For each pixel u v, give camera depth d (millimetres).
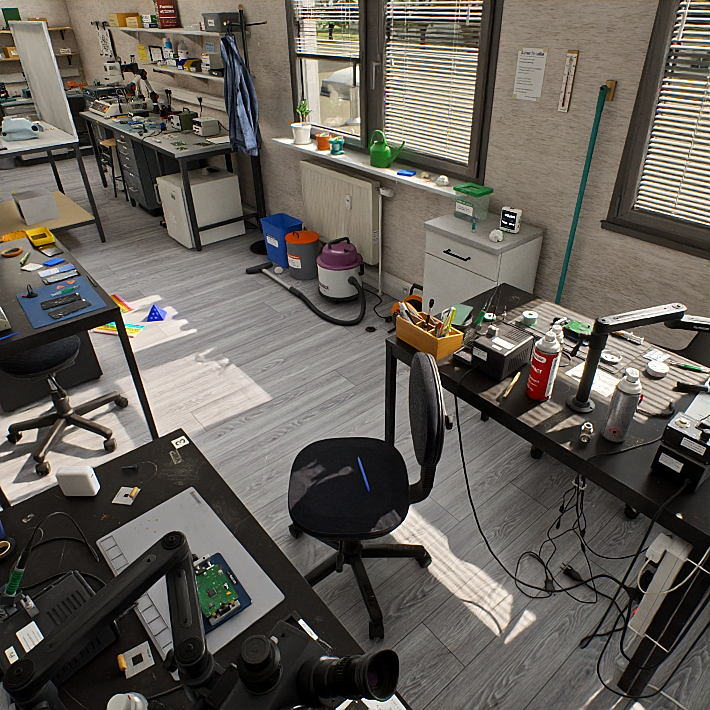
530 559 1961
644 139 2043
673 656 1659
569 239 2438
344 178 3507
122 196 5707
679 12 1777
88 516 1243
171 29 4472
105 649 984
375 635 1695
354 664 575
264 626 1018
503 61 2443
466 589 1866
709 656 1656
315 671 618
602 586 1865
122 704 718
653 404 1548
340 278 3465
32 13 6740
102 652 980
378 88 3094
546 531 2063
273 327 3376
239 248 4452
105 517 1240
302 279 3922
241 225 4614
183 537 854
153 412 2698
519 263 2528
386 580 1901
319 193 3795
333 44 3270
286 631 681
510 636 1725
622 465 1350
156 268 4149
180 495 1289
